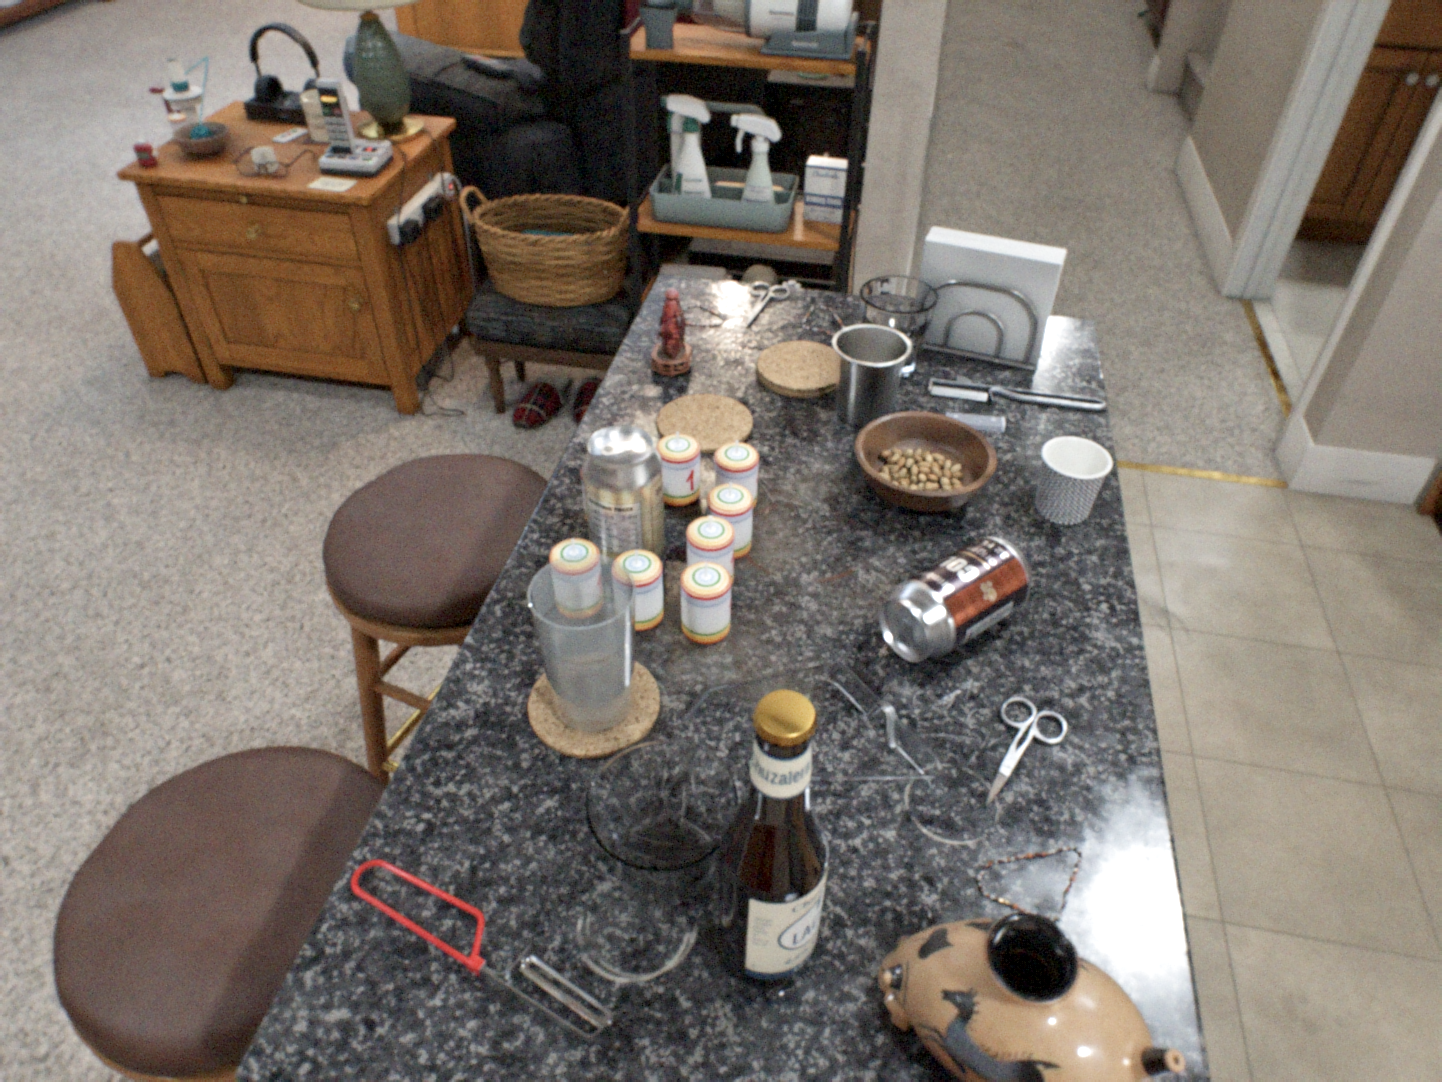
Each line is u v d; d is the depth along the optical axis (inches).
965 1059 20.86
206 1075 34.08
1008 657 32.23
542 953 24.76
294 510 92.51
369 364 100.64
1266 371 112.69
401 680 77.65
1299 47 112.29
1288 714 76.33
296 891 36.79
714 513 34.17
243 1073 22.62
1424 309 83.98
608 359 96.34
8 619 81.84
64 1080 55.92
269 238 93.26
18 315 118.03
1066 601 34.15
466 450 99.69
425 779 28.48
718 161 130.94
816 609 33.71
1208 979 61.03
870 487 38.62
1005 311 44.03
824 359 44.58
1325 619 83.88
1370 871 66.59
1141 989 24.31
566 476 38.86
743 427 41.03
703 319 47.99
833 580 34.76
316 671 78.20
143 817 39.13
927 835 27.37
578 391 104.42
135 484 95.00
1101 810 28.03
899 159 84.41
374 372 101.18
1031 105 176.91
